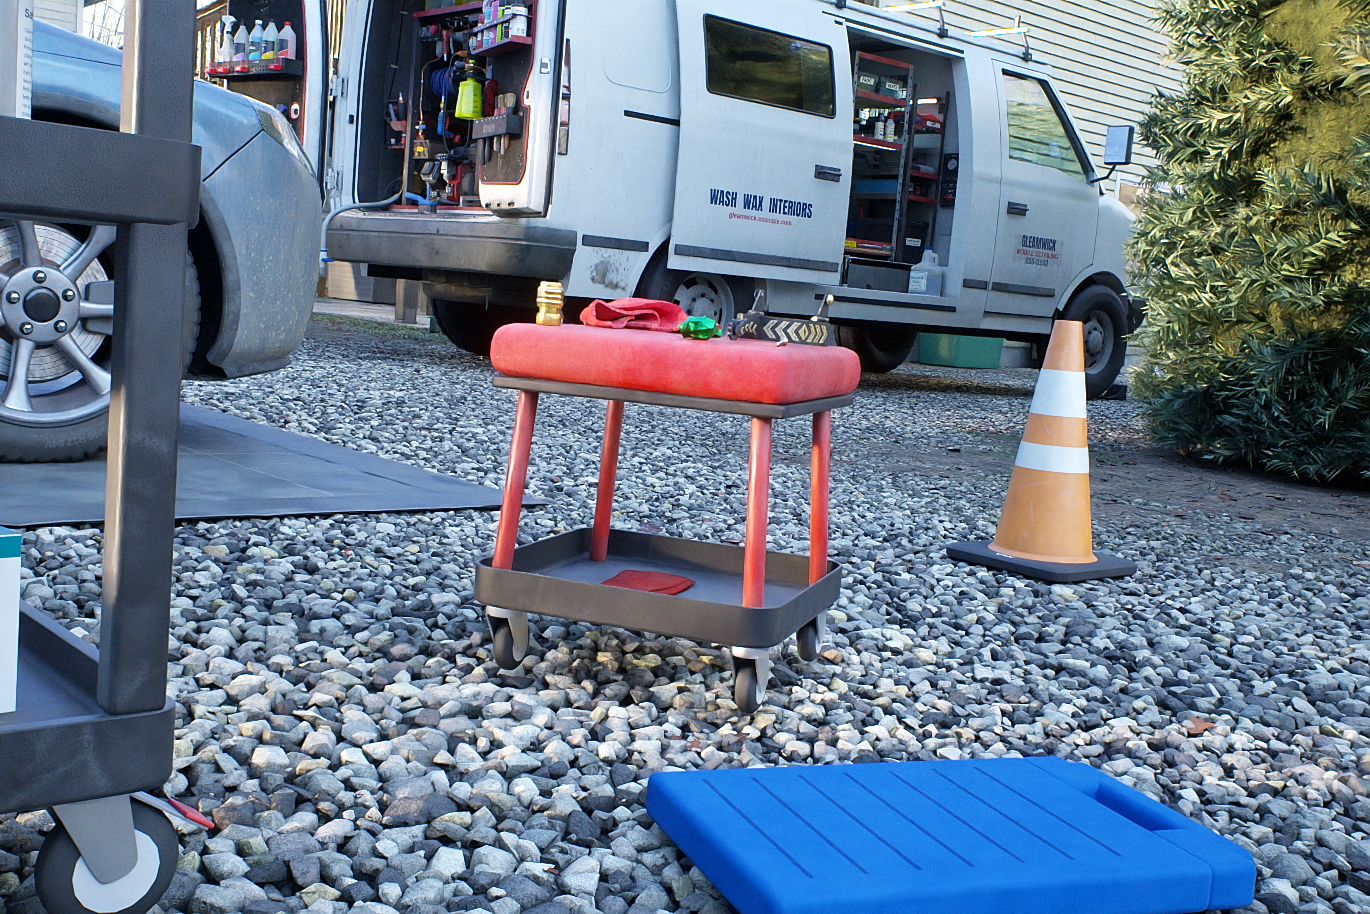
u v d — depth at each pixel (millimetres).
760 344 1610
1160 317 5197
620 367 1546
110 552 885
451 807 1262
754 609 1520
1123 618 2365
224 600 1952
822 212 7404
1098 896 1105
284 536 2416
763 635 1527
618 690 1671
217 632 1761
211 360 3174
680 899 1126
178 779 1286
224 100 3072
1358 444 4634
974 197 8358
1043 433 2689
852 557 2666
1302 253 4732
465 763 1385
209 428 3760
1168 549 3092
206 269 3240
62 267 2933
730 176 6962
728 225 6998
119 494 875
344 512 2656
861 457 4502
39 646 1094
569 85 6440
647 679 1732
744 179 7023
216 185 3069
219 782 1276
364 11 7576
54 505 2457
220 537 2347
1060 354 2688
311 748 1375
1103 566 2668
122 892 954
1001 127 8514
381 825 1231
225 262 3111
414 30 7624
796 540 2832
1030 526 2684
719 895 1126
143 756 903
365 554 2307
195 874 1090
